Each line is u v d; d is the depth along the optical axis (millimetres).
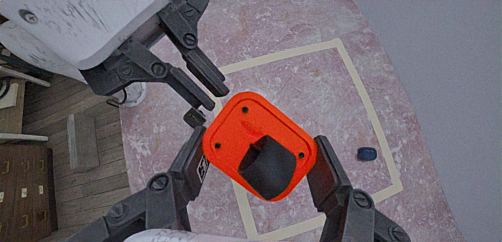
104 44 68
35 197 1089
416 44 385
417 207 406
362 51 504
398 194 417
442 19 311
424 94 408
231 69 508
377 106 468
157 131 483
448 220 392
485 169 313
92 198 1239
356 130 458
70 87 1459
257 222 426
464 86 309
